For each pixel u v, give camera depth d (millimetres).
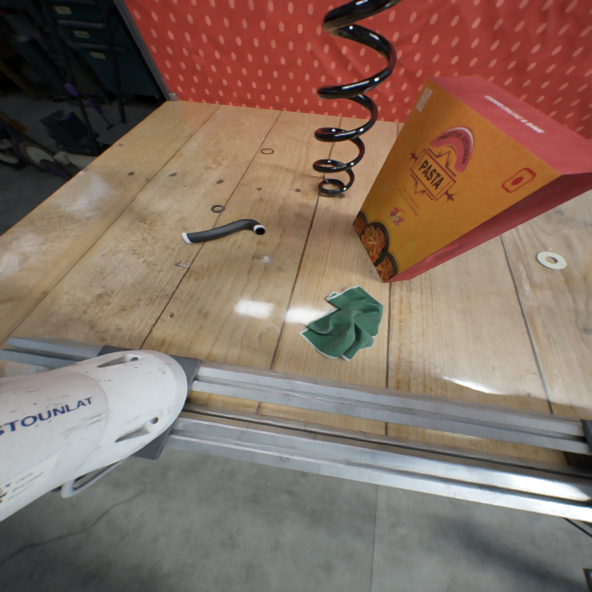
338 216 370
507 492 171
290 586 623
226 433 184
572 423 198
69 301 279
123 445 137
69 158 1345
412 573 642
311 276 309
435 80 154
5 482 80
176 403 176
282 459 176
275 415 224
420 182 190
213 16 401
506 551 669
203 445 179
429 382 244
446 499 724
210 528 675
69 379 124
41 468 91
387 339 267
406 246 232
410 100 488
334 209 378
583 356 264
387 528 687
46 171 1437
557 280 318
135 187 391
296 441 182
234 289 295
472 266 326
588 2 328
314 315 280
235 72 484
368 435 210
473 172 142
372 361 254
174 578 624
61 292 285
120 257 315
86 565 631
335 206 382
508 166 122
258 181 410
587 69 398
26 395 100
